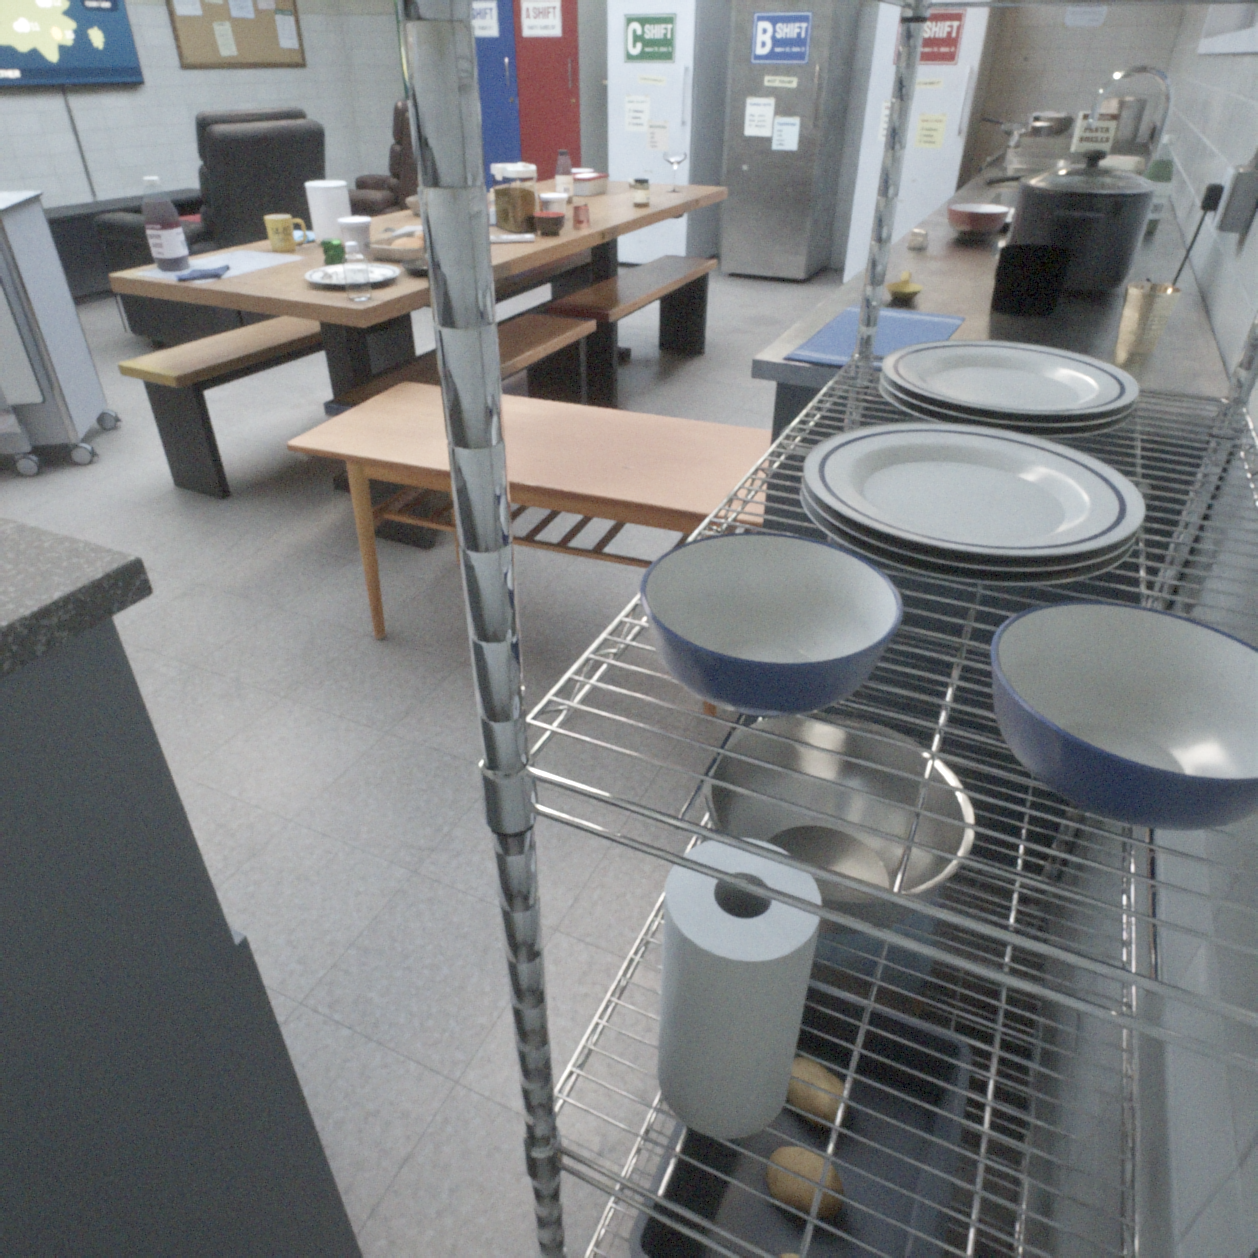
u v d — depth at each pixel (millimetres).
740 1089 664
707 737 1987
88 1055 545
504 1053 1357
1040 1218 659
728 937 596
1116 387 903
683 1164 1011
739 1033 624
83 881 511
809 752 990
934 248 2083
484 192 329
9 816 460
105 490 3101
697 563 569
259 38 6415
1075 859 428
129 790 525
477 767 1901
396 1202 1180
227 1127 685
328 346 2783
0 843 459
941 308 1588
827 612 567
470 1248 1135
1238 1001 659
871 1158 1071
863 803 980
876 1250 640
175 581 2568
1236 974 676
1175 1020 783
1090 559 614
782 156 5554
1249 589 901
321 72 7002
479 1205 1177
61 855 494
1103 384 915
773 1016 620
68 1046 529
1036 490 723
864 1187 1044
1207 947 751
